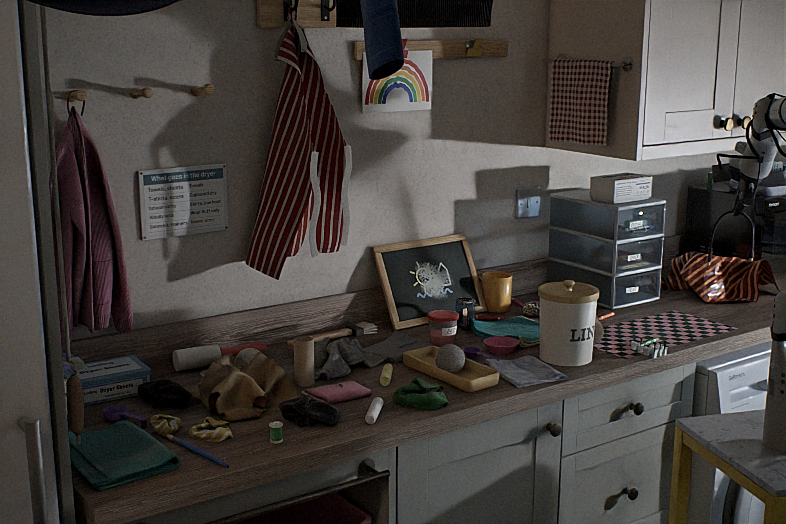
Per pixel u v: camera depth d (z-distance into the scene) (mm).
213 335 2387
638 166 3137
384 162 2592
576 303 2282
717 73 2740
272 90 2372
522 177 2871
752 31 2791
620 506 2458
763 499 1989
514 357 2385
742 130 2849
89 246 2117
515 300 2838
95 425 1982
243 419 2014
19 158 1480
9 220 1489
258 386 2037
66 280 2118
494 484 2195
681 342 2494
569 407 2277
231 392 2028
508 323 2617
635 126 2611
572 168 2977
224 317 2394
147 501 1697
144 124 2212
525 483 2250
